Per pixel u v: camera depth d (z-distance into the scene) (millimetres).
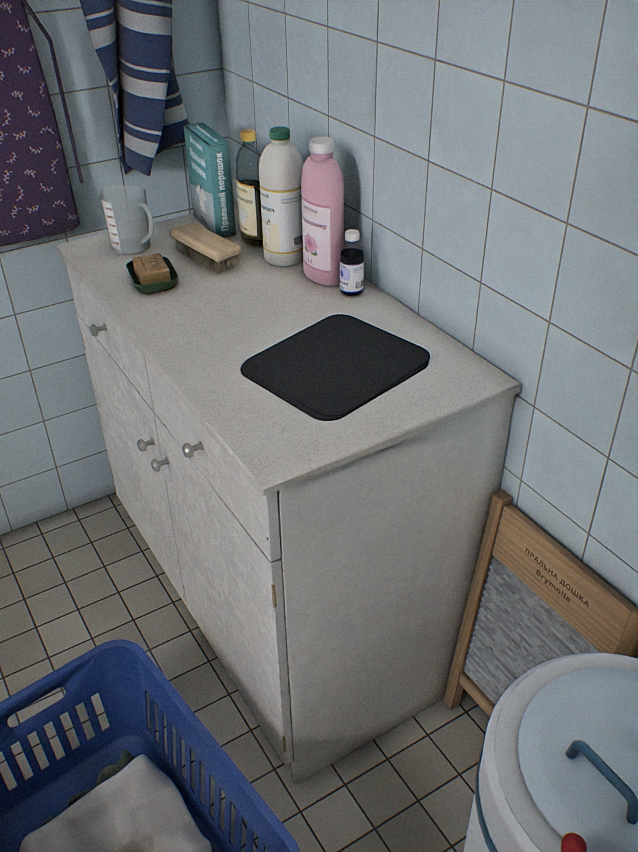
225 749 1615
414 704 1645
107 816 1432
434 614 1501
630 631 1186
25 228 1690
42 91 1579
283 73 1575
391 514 1269
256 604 1311
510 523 1367
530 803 903
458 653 1595
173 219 1802
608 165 987
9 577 1995
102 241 1712
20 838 1474
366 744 1619
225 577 1426
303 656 1342
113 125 1729
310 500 1148
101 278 1571
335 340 1358
